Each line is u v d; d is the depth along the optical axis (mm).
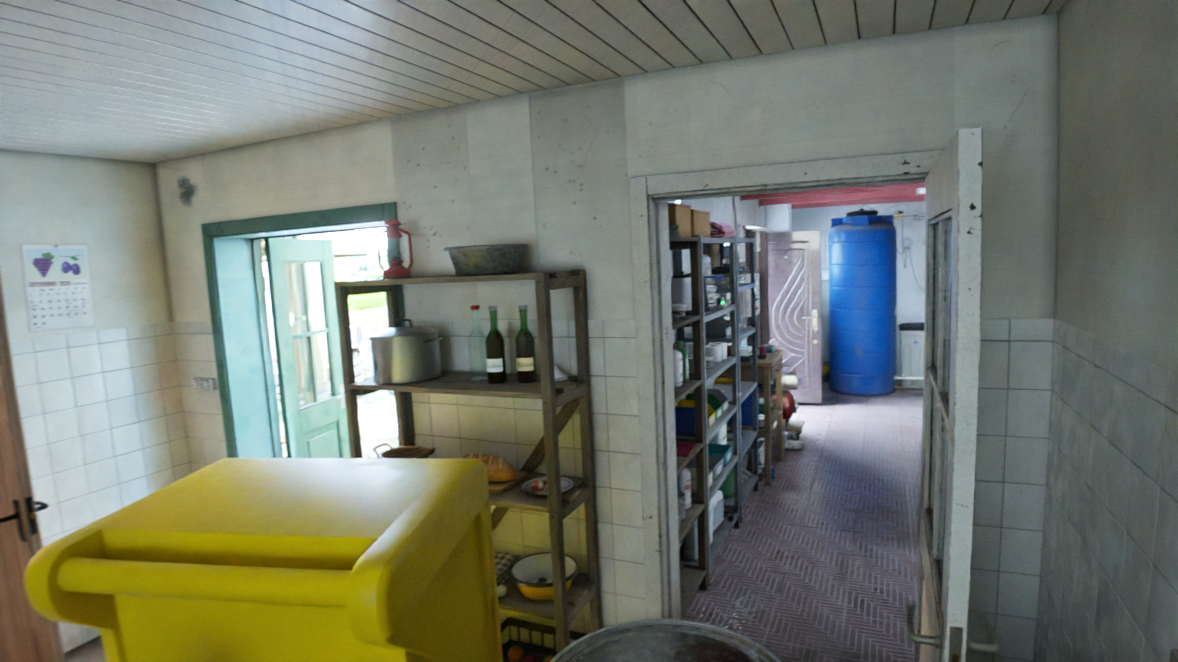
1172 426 1092
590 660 1502
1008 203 1915
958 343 1174
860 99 2048
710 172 2264
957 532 1213
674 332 4301
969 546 1207
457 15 1686
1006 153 1900
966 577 1216
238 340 3536
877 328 7737
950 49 1924
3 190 2857
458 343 2814
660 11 1729
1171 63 1078
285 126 2857
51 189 3045
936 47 1939
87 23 1540
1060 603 1761
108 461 3304
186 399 3664
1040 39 1824
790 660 2859
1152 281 1184
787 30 1918
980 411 2019
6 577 2351
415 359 2582
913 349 8004
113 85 2062
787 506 4615
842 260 7822
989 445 2019
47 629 2262
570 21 1775
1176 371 1080
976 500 2054
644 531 2547
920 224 8360
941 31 1928
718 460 3984
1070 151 1715
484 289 2721
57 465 3077
